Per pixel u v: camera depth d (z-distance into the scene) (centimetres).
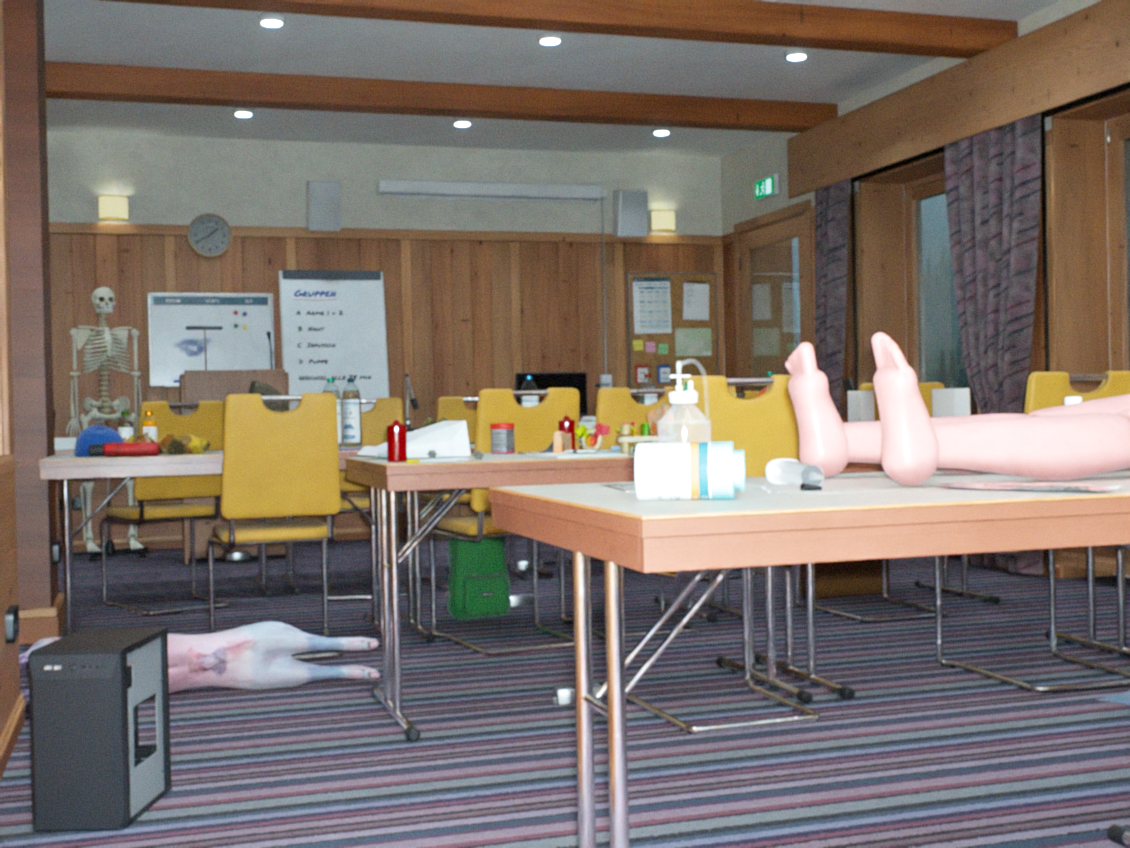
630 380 1002.9
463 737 358.7
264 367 923.2
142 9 627.2
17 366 528.1
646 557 160.4
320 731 369.1
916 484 204.7
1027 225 654.8
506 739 355.4
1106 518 180.0
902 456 201.9
